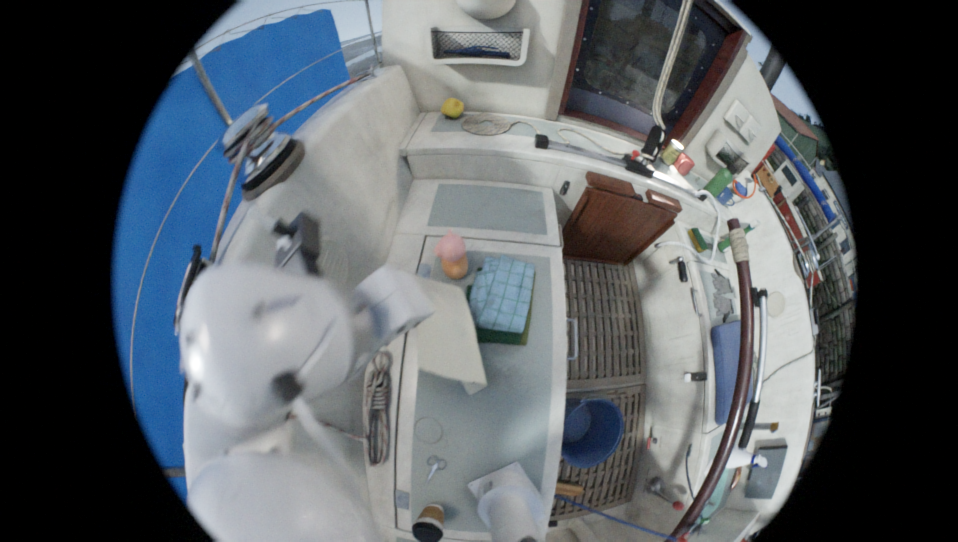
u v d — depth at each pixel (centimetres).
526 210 62.4
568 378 81.1
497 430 40.2
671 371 63.3
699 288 55.1
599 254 93.6
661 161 62.7
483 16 28.4
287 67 27.1
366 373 43.7
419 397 42.5
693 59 22.5
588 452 54.2
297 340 6.5
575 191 67.0
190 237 15.9
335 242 35.3
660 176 55.0
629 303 91.7
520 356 46.8
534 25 32.0
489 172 63.9
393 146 52.6
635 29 24.5
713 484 12.3
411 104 57.8
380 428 37.9
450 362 33.4
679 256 66.6
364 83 37.2
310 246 12.3
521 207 62.8
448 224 59.6
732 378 36.3
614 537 35.7
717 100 27.9
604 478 59.2
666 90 41.1
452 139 56.8
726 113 30.1
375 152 45.2
